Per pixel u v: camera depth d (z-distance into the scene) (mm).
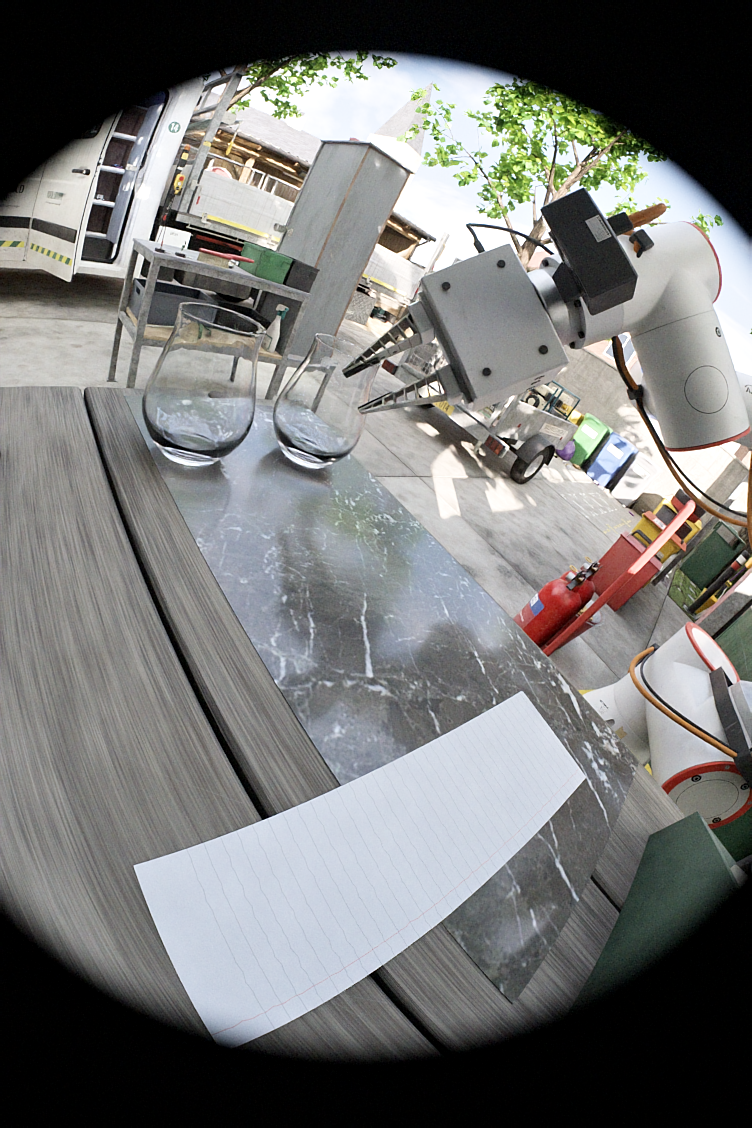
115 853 110
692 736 327
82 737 134
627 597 2575
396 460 2894
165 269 3106
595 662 2032
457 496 2888
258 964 101
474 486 3224
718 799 291
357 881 138
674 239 210
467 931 134
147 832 121
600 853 186
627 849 194
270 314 2256
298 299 1948
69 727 134
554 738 243
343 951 114
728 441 245
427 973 116
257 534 271
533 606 1458
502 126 6451
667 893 142
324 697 199
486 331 268
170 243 2791
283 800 153
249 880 123
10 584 162
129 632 178
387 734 198
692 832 171
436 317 289
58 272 2043
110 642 169
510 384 273
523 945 134
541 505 3721
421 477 2856
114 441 278
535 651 309
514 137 5910
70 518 209
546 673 293
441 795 182
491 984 117
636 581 2516
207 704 173
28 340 2036
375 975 115
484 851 166
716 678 363
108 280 3781
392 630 258
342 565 285
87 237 2480
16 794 106
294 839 142
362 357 318
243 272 1713
